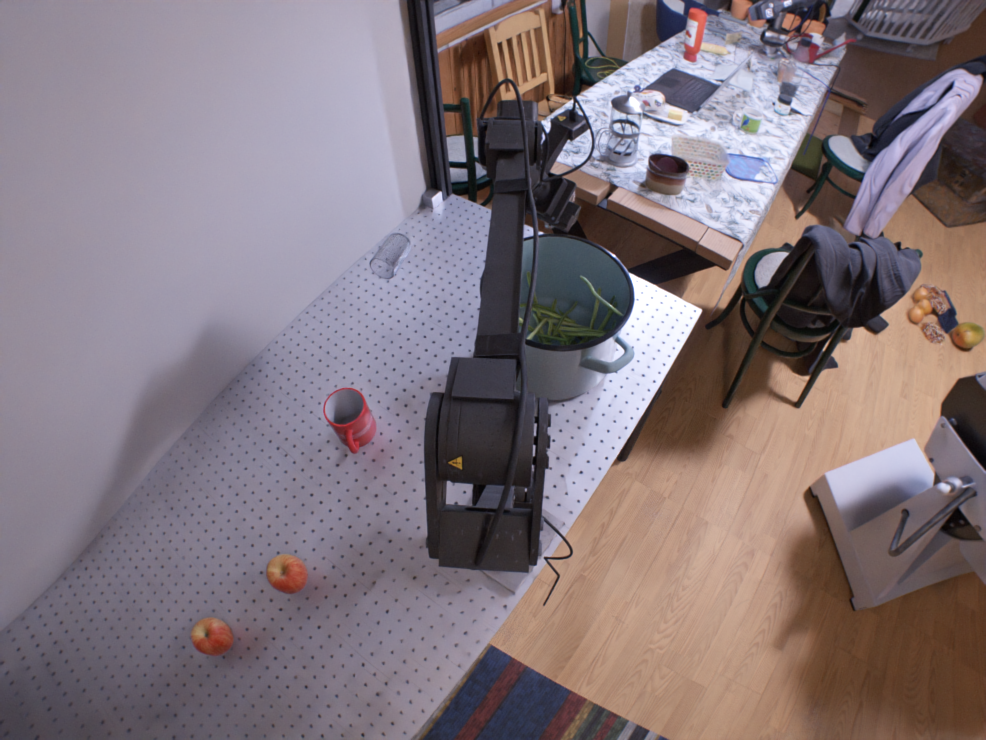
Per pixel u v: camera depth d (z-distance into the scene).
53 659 0.734
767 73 1.968
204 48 0.622
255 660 0.752
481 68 2.220
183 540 0.873
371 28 0.868
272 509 0.908
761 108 1.759
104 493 0.851
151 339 0.824
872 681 1.287
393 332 1.119
